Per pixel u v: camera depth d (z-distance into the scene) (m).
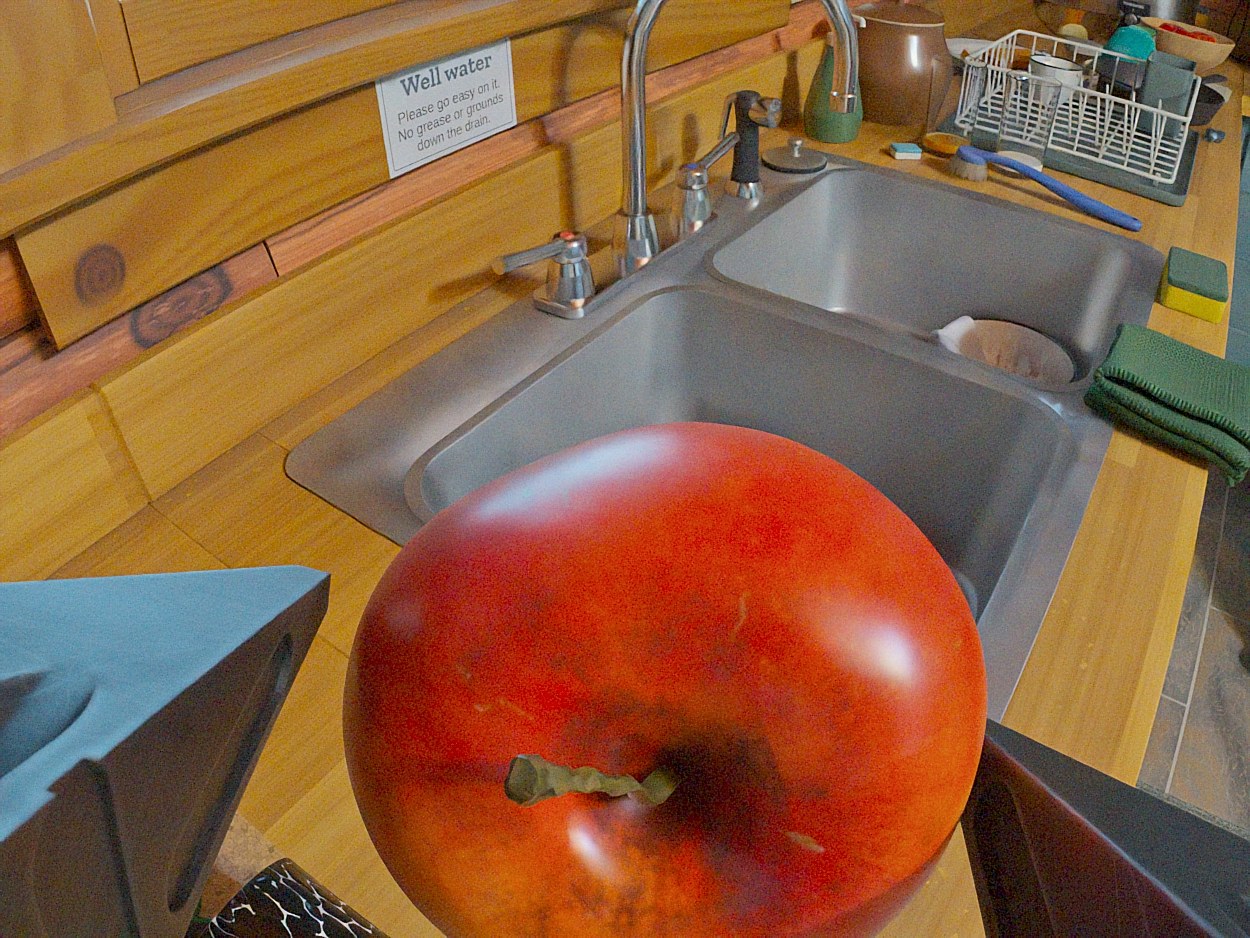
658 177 0.951
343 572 0.521
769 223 0.901
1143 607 0.483
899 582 0.074
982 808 0.089
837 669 0.069
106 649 0.056
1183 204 0.965
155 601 0.068
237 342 0.584
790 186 0.961
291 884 0.292
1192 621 1.610
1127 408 0.600
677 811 0.079
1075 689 0.441
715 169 1.012
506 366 0.683
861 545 0.075
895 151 1.041
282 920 0.276
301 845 0.385
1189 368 0.635
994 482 0.691
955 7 1.594
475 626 0.072
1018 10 2.004
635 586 0.070
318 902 0.292
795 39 1.147
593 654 0.070
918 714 0.071
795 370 0.757
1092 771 0.086
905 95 1.105
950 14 1.583
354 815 0.398
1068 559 0.516
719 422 0.841
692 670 0.070
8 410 0.482
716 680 0.070
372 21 0.606
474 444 0.628
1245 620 1.602
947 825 0.076
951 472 0.713
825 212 1.015
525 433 0.675
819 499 0.077
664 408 0.837
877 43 1.080
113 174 0.431
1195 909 0.054
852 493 0.080
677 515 0.073
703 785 0.078
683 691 0.071
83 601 0.063
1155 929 0.057
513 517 0.077
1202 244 0.886
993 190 0.976
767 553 0.072
